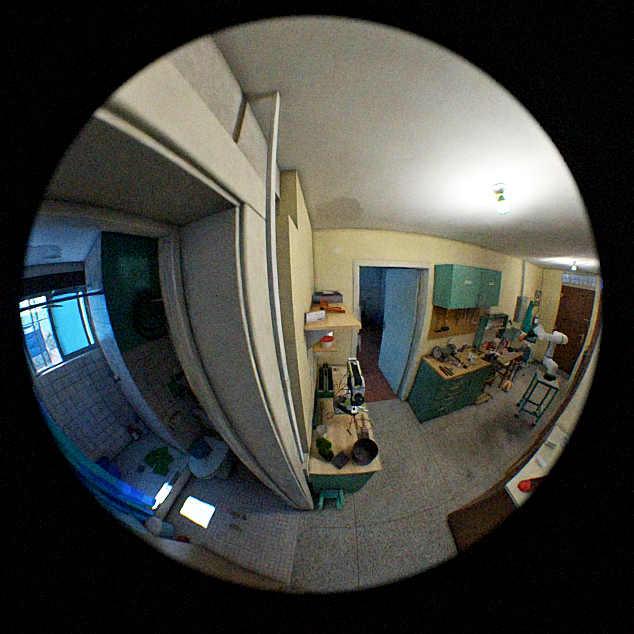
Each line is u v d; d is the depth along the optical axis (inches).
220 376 6.41
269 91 4.57
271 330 7.91
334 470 19.93
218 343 5.92
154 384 27.24
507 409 27.55
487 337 53.12
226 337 5.79
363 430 29.54
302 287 24.22
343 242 52.10
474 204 17.28
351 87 4.24
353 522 14.63
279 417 7.71
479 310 50.31
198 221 4.75
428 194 20.43
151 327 30.13
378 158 14.17
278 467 9.00
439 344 57.37
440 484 17.50
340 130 10.01
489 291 38.38
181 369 39.90
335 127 9.60
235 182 3.72
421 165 13.19
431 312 54.50
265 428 7.16
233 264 5.06
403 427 49.72
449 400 43.72
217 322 5.67
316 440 24.30
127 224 2.31
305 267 29.22
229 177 3.34
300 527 14.07
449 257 48.14
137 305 24.13
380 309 214.32
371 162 15.34
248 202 4.90
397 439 44.32
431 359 55.05
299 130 10.08
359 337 131.73
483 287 38.55
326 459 22.48
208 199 3.58
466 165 9.08
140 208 2.38
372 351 131.44
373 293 212.94
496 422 26.36
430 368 51.34
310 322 26.15
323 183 22.28
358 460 20.19
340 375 56.37
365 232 50.41
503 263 42.72
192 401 41.10
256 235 5.94
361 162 15.68
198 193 3.07
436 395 43.66
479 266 46.34
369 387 84.30
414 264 50.60
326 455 23.21
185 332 5.51
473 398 43.10
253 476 31.68
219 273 5.18
